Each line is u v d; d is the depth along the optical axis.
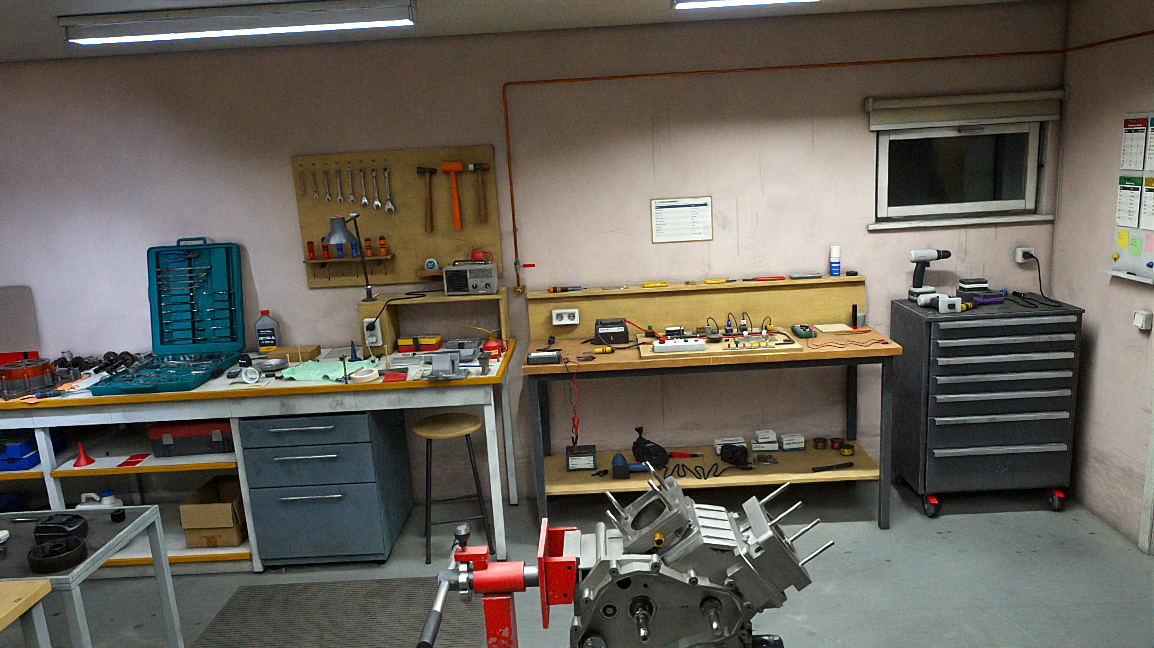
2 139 4.060
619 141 4.052
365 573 3.752
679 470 4.059
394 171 4.071
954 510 4.040
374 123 4.037
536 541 3.967
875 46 3.950
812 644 3.037
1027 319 3.719
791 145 4.054
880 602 3.284
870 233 4.147
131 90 4.007
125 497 4.415
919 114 4.001
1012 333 3.760
